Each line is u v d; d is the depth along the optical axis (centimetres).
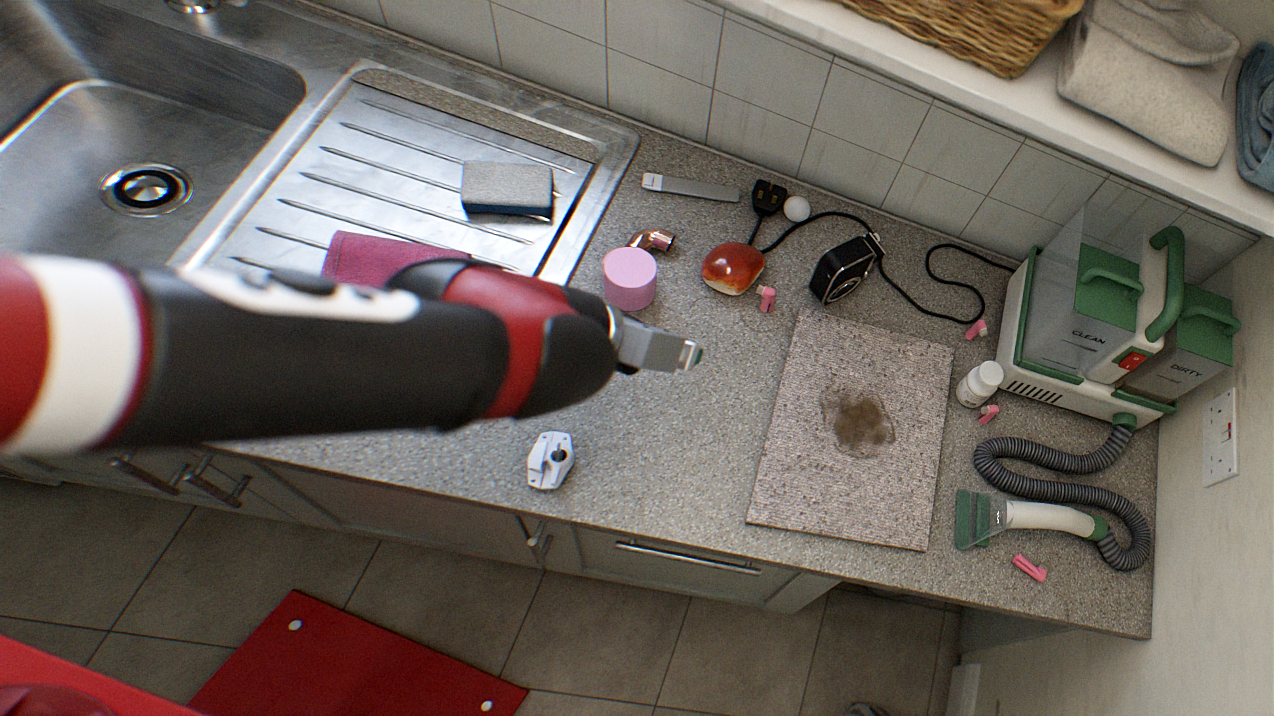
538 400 57.0
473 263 65.3
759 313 119.8
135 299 36.2
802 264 126.5
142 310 36.1
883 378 123.2
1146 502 136.3
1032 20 72.2
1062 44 87.2
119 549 141.7
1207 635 113.4
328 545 154.6
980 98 78.5
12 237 98.2
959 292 137.7
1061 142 82.7
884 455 117.9
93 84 108.7
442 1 108.1
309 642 146.6
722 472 107.6
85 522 141.2
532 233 110.4
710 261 115.1
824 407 116.9
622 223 116.3
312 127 103.4
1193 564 121.9
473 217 107.8
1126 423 131.9
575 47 112.8
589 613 168.7
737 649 178.1
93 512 142.2
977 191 131.0
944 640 199.3
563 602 167.5
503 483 95.9
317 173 101.6
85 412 34.5
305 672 144.7
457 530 135.6
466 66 116.0
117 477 128.3
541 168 111.2
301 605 148.3
